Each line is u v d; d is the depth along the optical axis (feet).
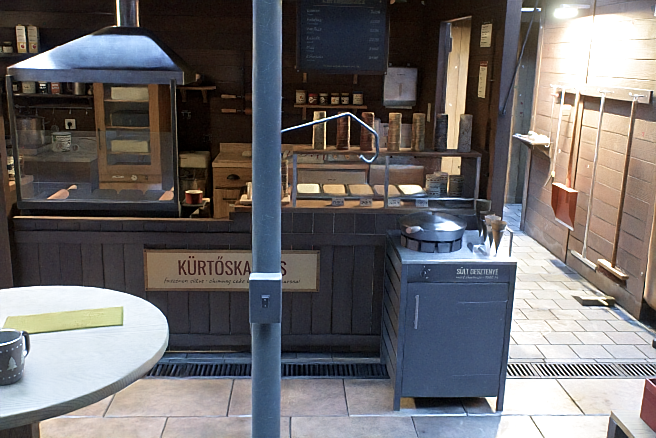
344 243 12.302
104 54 11.725
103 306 5.505
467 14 13.878
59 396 4.066
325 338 12.741
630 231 15.380
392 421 10.569
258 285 5.312
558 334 14.086
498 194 12.008
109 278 12.289
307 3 11.565
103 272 12.268
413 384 10.774
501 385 10.851
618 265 15.919
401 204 12.580
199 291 12.442
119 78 11.698
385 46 11.790
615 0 16.232
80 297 5.691
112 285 12.325
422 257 10.393
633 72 15.326
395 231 11.896
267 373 5.644
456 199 12.294
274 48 5.032
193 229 12.149
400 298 10.397
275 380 5.695
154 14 18.112
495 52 11.930
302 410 10.826
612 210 16.255
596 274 17.060
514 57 11.433
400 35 18.563
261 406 5.718
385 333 12.051
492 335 10.635
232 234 12.154
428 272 10.330
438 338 10.600
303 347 12.817
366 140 12.098
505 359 10.741
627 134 15.566
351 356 12.813
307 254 12.317
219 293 12.470
